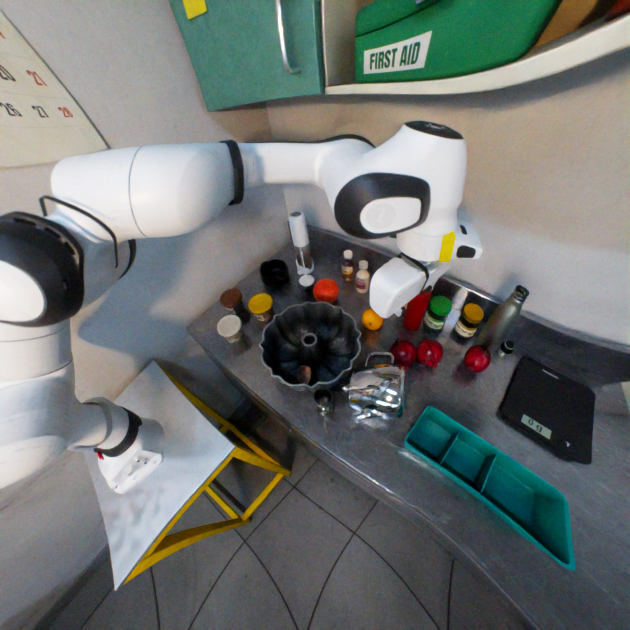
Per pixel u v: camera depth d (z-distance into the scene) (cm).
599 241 40.5
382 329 74.3
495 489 41.2
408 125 22.3
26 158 38.1
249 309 87.1
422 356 60.5
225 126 65.3
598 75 32.0
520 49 23.7
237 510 108.9
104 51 40.1
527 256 50.7
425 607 79.4
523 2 22.5
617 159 34.6
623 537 37.3
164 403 68.0
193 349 96.3
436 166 22.4
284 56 31.6
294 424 59.7
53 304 19.3
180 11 41.3
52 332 28.4
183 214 23.3
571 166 36.9
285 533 99.4
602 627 33.2
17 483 59.5
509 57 24.2
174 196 21.5
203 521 105.6
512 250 52.8
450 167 22.2
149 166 19.8
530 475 38.6
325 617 80.6
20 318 18.9
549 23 31.6
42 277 18.0
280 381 62.8
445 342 67.8
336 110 59.3
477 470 44.0
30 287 17.8
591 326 49.9
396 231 27.1
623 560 36.1
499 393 54.4
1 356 25.6
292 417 60.9
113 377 70.4
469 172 48.7
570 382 50.7
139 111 46.5
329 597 83.0
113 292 61.7
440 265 40.2
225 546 97.5
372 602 81.1
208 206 25.1
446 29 25.3
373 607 80.4
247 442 123.0
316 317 75.3
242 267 99.4
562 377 51.7
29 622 86.1
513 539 37.1
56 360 30.6
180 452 57.7
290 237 114.1
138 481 52.4
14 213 17.8
